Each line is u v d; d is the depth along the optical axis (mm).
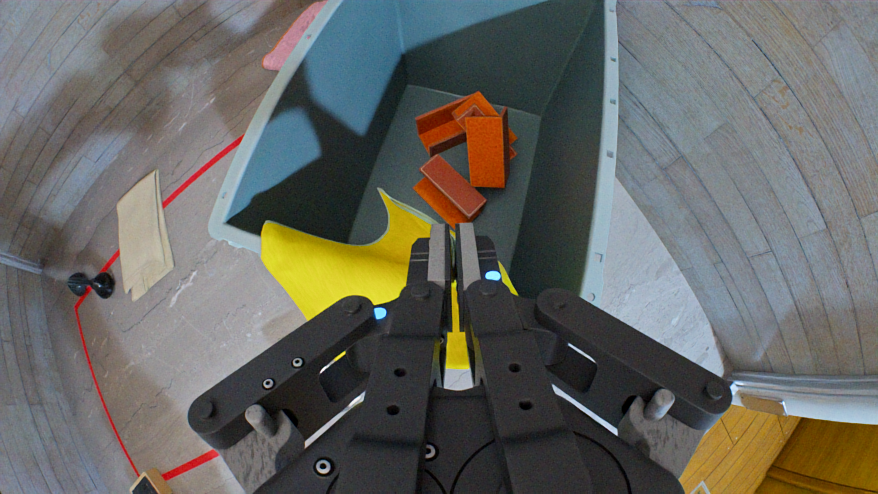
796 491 701
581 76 357
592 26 342
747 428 1100
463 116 479
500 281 96
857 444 516
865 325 185
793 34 171
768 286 357
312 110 312
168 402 426
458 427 57
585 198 261
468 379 492
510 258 530
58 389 335
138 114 540
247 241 216
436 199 543
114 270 481
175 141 568
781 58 200
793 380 332
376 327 86
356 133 445
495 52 476
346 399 82
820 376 274
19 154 236
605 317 81
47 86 242
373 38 392
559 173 369
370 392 57
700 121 354
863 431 532
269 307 500
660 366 65
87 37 276
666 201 500
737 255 400
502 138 449
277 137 266
